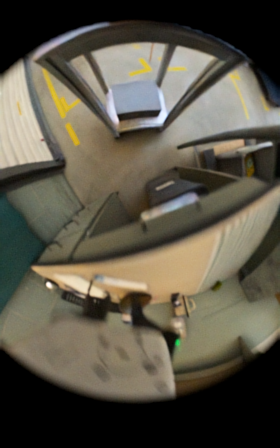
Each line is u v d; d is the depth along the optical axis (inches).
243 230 3.89
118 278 6.42
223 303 8.94
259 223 3.67
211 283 10.47
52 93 10.53
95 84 12.57
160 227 6.65
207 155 20.90
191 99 6.40
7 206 8.08
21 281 7.14
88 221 15.33
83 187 32.30
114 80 12.38
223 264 6.34
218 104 13.30
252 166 16.24
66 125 19.80
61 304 11.80
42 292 9.84
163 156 26.91
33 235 12.72
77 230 14.20
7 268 5.23
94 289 8.22
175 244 4.34
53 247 13.05
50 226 19.14
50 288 9.79
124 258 5.02
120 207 29.68
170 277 6.47
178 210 7.27
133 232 7.56
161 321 12.01
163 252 4.48
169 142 24.39
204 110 16.36
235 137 6.12
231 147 18.51
